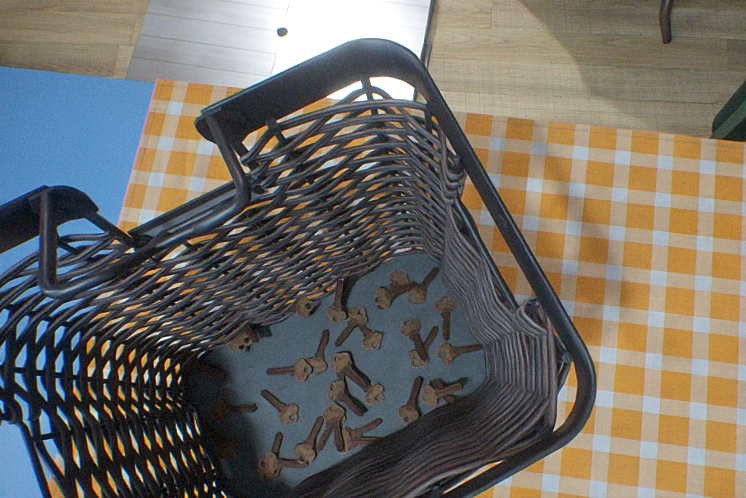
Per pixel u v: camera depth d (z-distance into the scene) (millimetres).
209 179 546
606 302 514
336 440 472
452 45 1490
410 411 477
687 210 531
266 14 1453
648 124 1433
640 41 1483
